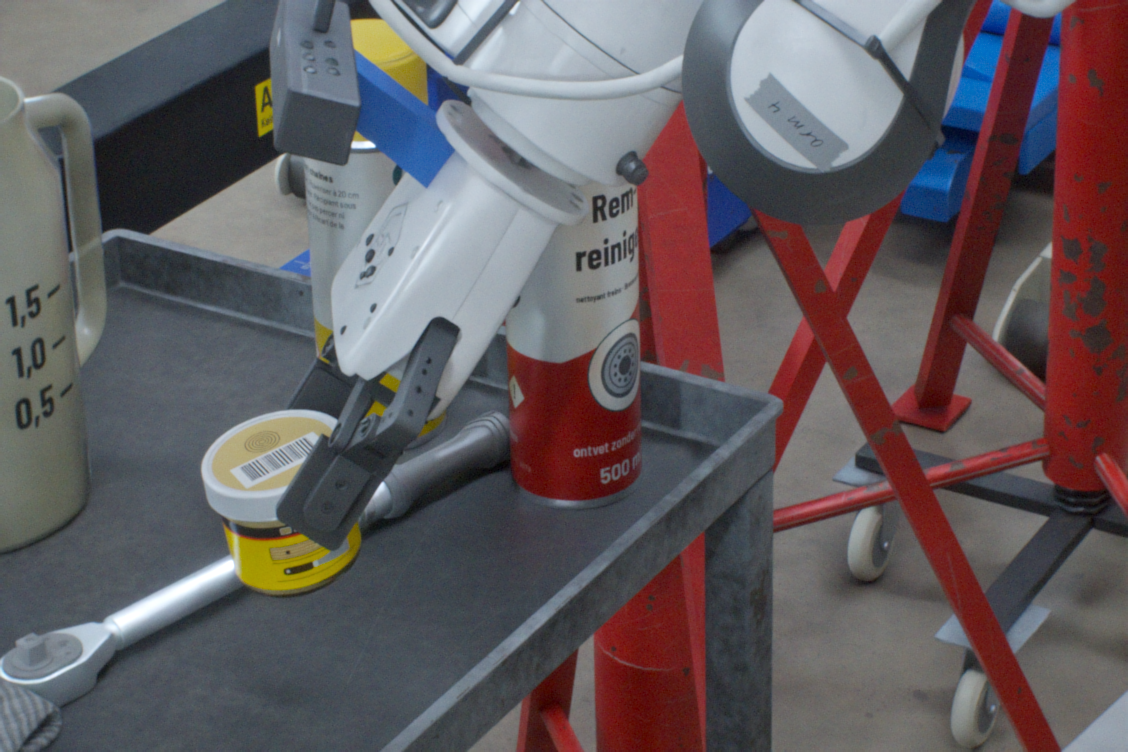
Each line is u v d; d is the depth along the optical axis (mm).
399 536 1420
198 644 1338
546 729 2678
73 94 2767
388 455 1191
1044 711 2909
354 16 2994
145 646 1338
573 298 1391
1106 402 2915
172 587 1345
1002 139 3109
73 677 1293
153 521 1441
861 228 2806
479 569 1390
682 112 1964
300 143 1136
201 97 2797
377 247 1226
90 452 1507
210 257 1645
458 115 1211
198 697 1298
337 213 1446
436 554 1404
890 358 3613
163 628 1351
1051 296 2914
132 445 1512
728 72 1064
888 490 2939
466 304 1183
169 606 1338
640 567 1371
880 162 1064
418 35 1165
